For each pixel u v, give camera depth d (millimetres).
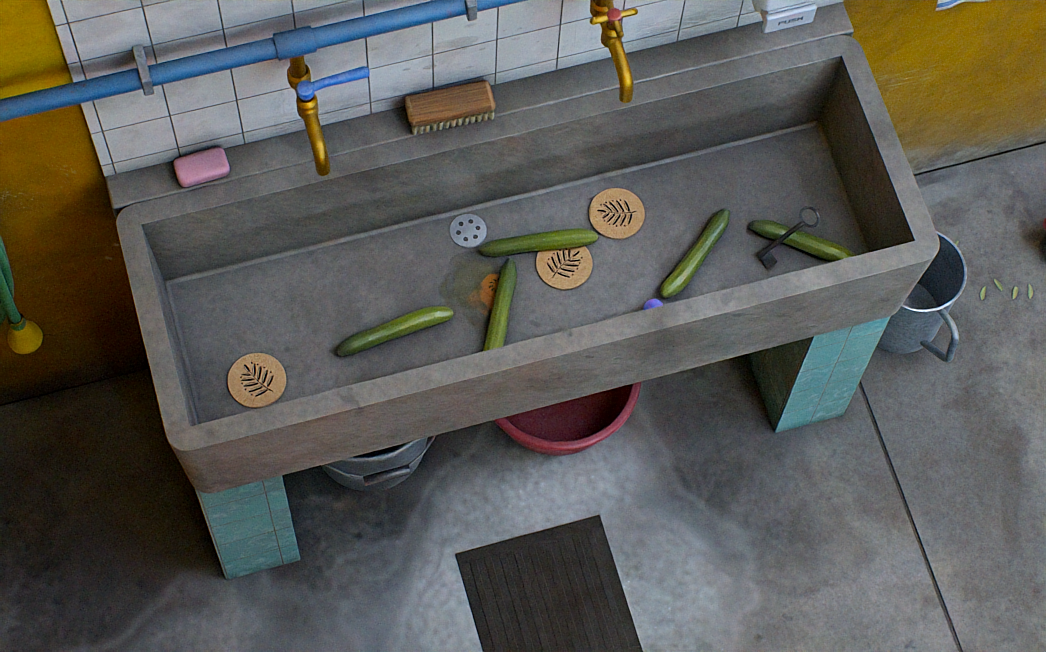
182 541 4159
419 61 3488
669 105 3664
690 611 4143
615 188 3799
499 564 4163
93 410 4260
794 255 3765
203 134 3500
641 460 4264
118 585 4119
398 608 4122
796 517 4229
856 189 3764
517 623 4117
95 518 4170
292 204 3589
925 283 4421
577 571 4163
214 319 3672
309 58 3379
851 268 3521
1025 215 4519
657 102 3643
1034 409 4342
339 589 4133
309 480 4219
